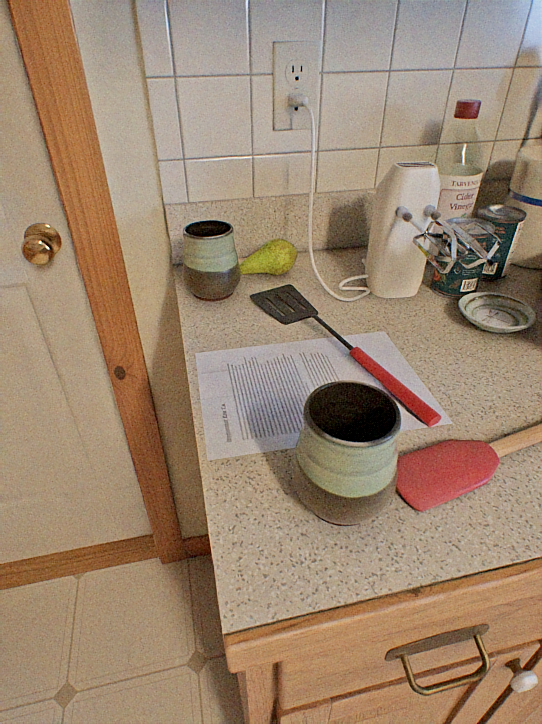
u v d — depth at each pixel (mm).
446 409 481
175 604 1212
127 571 1286
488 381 518
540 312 641
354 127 726
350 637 328
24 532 1241
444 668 502
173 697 1043
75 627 1167
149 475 1075
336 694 459
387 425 354
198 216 738
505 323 603
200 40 616
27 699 1043
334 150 740
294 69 655
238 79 652
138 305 831
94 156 661
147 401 945
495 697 613
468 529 367
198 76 639
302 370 537
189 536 1276
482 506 384
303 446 343
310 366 543
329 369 538
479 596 336
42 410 1025
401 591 329
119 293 793
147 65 619
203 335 600
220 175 723
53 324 906
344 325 617
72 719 1011
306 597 324
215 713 1019
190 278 649
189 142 686
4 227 783
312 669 405
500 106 758
